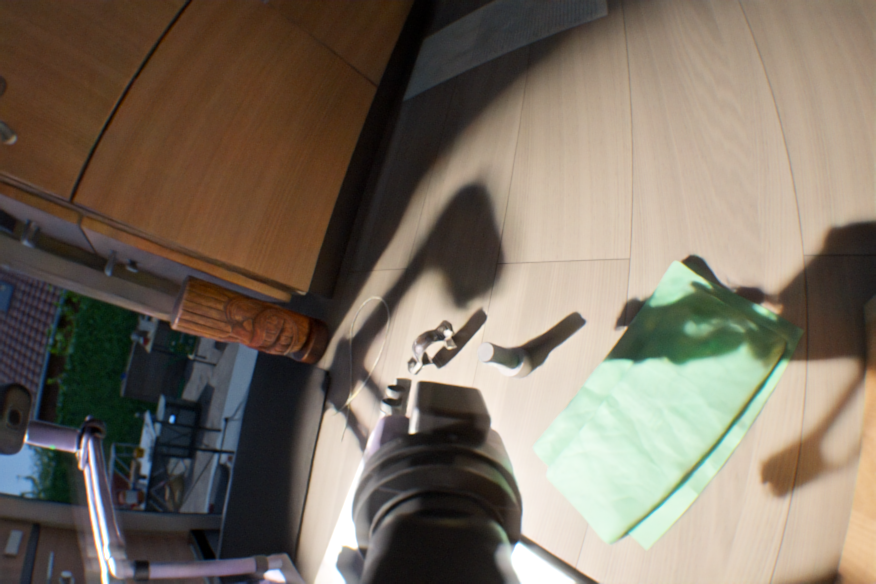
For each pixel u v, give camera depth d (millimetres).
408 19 752
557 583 253
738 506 195
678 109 313
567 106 416
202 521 900
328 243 633
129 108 348
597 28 416
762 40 255
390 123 712
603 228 342
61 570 478
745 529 185
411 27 760
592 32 420
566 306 346
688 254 278
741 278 241
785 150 231
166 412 3291
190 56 394
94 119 318
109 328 4475
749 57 264
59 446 343
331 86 564
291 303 755
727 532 193
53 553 481
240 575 595
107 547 255
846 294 179
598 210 351
